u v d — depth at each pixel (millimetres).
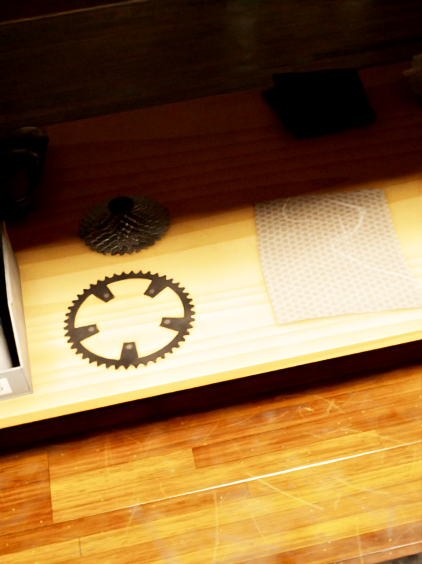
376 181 1251
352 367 1285
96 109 1881
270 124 1383
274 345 1031
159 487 1157
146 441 1215
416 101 1399
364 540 1077
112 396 997
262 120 1393
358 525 1093
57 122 1854
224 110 1424
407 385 1252
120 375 1015
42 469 1194
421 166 1269
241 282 1116
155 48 2065
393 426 1201
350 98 1378
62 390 1005
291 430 1209
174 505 1135
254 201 1239
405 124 1353
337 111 1354
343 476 1147
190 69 1977
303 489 1138
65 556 1093
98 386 1005
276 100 1412
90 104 1898
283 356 1017
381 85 1443
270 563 1064
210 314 1078
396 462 1157
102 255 1177
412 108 1385
